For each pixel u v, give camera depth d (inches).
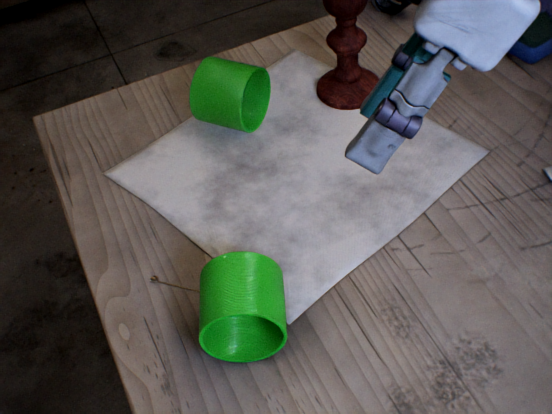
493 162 31.42
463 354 25.40
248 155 33.18
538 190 30.10
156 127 35.19
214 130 34.54
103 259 29.94
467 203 30.01
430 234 29.11
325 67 36.93
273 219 30.43
